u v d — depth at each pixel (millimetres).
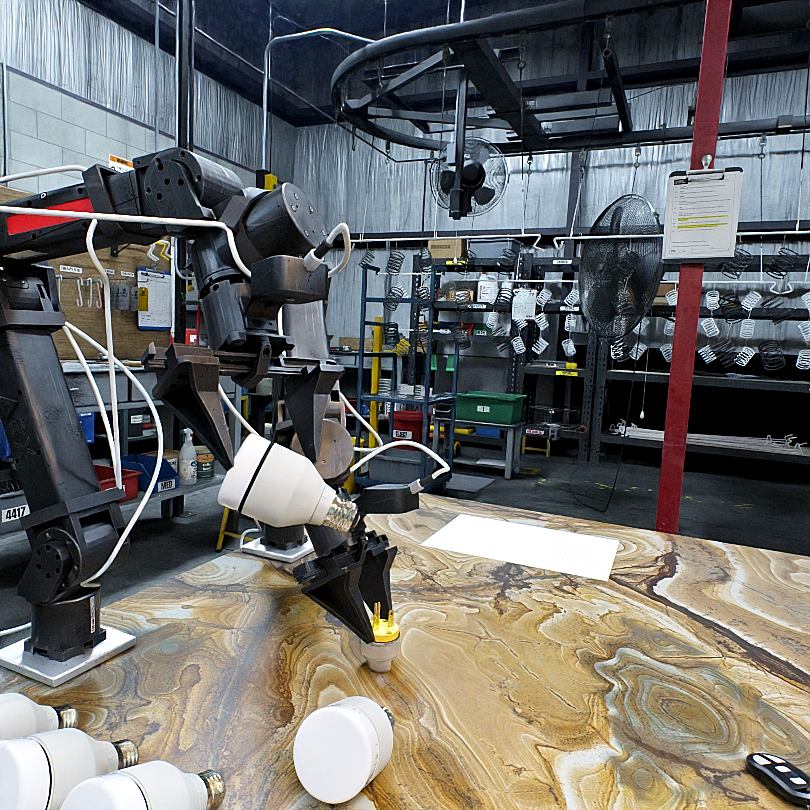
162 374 452
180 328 3402
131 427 4909
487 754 511
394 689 597
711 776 499
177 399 476
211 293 499
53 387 616
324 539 630
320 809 443
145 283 3216
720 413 5907
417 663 647
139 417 4952
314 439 502
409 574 889
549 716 567
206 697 570
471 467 5303
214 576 848
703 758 521
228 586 817
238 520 3294
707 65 2126
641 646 710
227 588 811
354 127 4319
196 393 444
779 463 5772
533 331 6490
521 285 5950
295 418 530
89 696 564
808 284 5727
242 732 523
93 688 576
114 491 629
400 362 6559
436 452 5113
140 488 2908
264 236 488
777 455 5160
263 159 3454
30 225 570
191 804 391
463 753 510
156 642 664
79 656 611
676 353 2233
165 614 730
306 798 453
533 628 740
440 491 4322
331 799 428
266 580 843
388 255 7232
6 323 583
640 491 4724
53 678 573
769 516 4184
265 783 466
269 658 643
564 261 5755
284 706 562
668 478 2276
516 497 4346
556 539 1083
